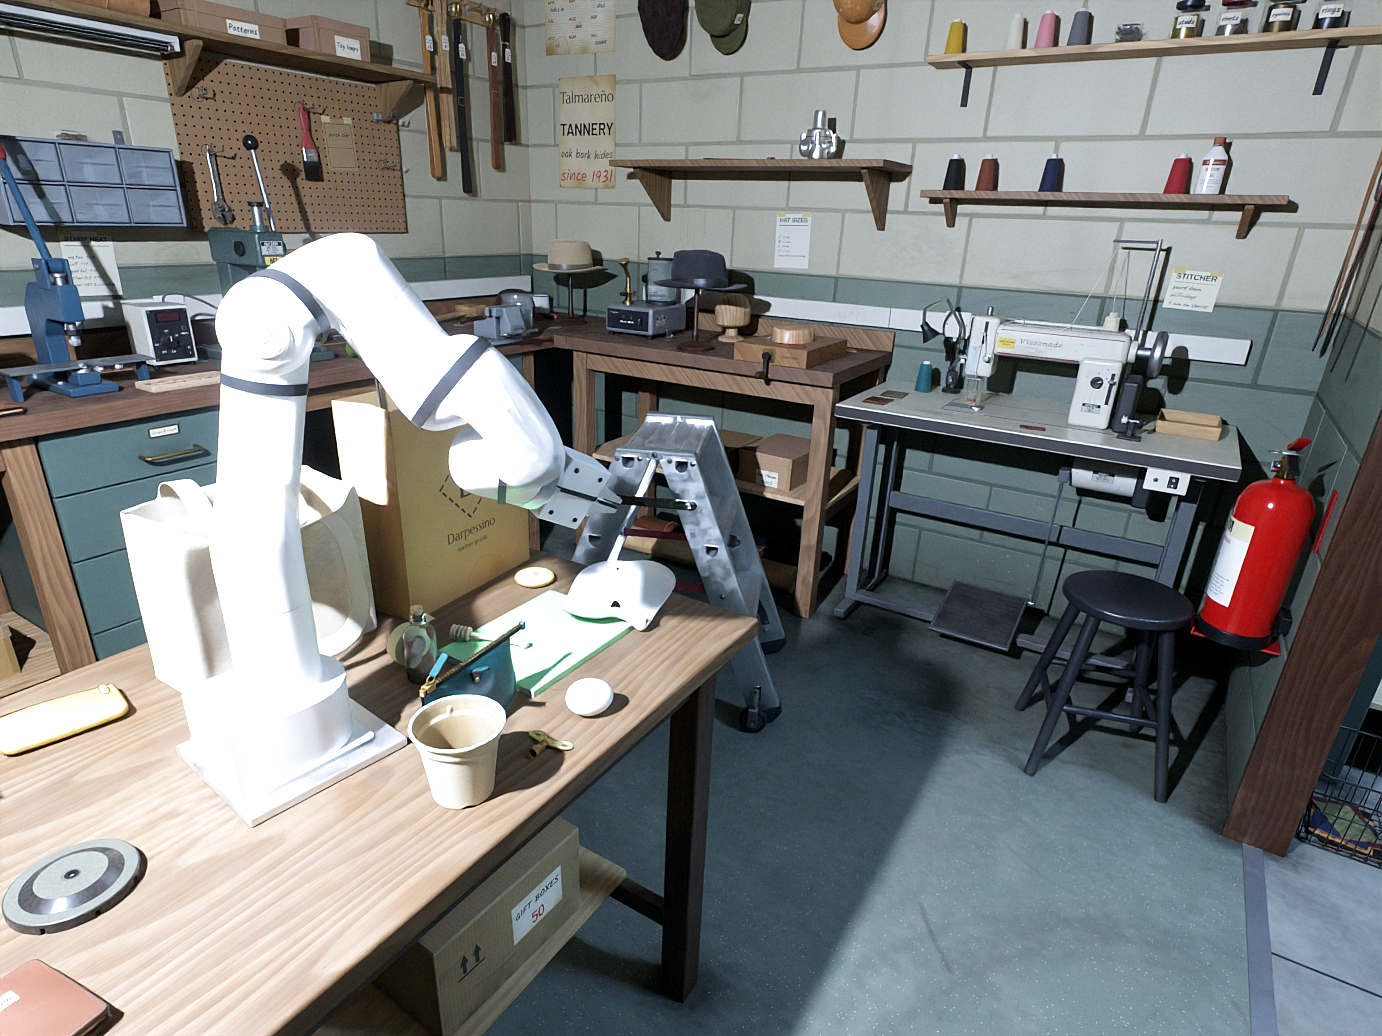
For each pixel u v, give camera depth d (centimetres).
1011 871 174.3
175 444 196.2
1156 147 230.9
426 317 74.5
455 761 75.4
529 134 346.1
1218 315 235.2
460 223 326.9
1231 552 181.2
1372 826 189.1
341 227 280.1
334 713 82.9
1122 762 211.4
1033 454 274.9
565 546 334.4
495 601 121.2
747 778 200.2
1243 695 214.2
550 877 126.5
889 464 287.2
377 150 285.0
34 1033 54.8
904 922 160.7
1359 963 155.2
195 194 238.0
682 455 195.6
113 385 187.9
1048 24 228.3
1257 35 202.4
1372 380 167.5
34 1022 55.5
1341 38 196.2
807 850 178.1
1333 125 209.7
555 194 348.5
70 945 63.4
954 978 149.1
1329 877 175.9
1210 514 251.9
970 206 261.8
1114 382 221.9
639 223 330.6
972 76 250.3
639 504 202.1
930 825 186.8
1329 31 195.3
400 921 66.7
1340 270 209.3
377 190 288.7
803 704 231.6
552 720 93.4
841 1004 143.4
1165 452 208.7
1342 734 201.4
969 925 160.5
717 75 293.9
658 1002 142.6
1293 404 232.1
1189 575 260.3
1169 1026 141.6
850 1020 140.6
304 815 77.6
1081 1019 142.3
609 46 313.0
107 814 76.9
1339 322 221.0
